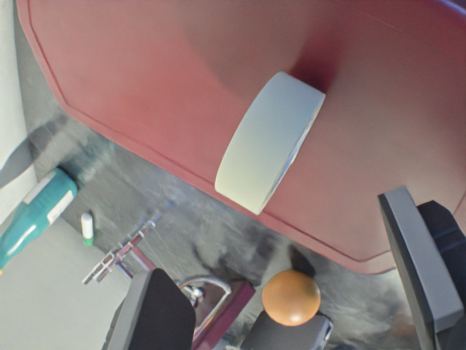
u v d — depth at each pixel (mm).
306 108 122
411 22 104
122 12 170
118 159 357
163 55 181
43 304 599
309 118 121
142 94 217
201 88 187
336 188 191
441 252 60
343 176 182
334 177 186
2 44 289
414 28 105
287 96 123
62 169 471
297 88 127
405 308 290
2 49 295
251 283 411
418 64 115
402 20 106
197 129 216
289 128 119
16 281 593
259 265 367
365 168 169
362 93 139
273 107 121
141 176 357
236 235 344
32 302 591
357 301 323
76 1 179
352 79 137
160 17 161
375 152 158
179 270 507
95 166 400
